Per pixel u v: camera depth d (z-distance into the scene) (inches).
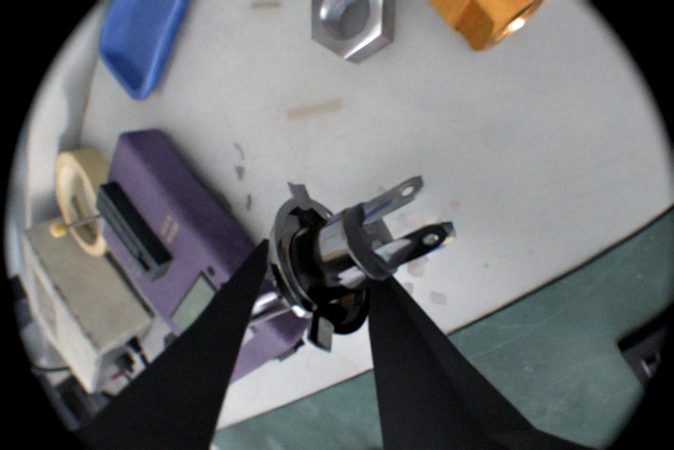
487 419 2.24
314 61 5.31
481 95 4.40
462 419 2.31
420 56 4.56
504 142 4.50
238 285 2.56
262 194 6.94
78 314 9.51
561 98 3.94
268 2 5.24
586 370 5.01
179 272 7.10
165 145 7.07
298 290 3.06
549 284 4.86
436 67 4.52
